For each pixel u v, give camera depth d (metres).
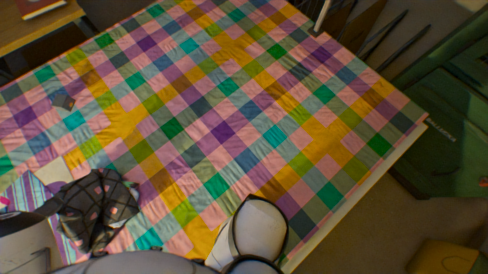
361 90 0.844
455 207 1.541
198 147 0.769
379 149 0.762
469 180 1.137
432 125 1.107
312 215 0.689
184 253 0.654
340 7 1.672
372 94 0.838
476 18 0.762
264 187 0.720
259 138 0.779
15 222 0.280
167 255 0.075
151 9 0.998
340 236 1.480
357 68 0.879
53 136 0.786
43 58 1.426
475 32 0.786
